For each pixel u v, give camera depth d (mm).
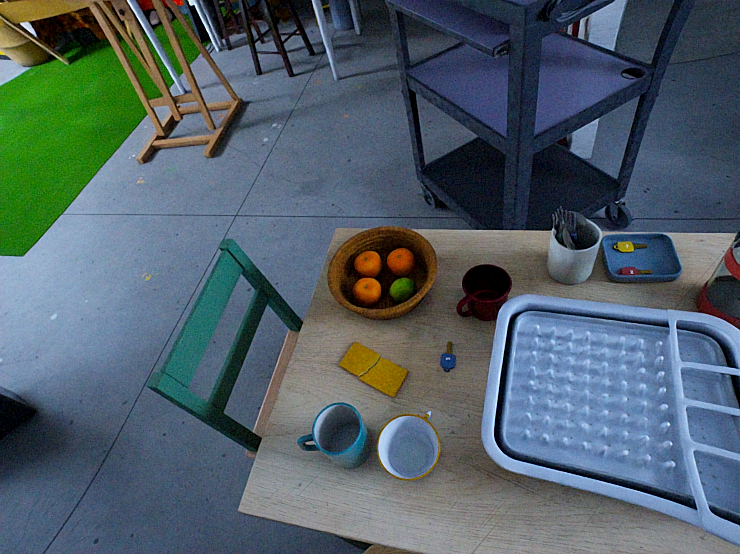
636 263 868
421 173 2004
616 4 1603
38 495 1617
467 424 745
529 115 1181
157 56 4135
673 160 2014
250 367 1772
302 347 907
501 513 653
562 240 890
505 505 658
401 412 780
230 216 2407
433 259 890
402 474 679
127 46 4482
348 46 3434
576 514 633
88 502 1556
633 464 624
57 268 2427
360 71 3142
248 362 1789
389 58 3176
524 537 628
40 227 2710
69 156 3225
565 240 752
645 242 894
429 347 848
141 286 2198
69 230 2635
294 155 2653
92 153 3183
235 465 1532
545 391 706
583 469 613
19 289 2376
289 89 3187
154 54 4185
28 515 1583
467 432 737
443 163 2029
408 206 2177
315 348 899
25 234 2692
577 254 800
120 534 1465
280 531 1370
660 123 2186
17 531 1561
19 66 4595
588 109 1301
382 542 660
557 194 1764
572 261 818
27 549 1517
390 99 2829
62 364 1980
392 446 727
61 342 2067
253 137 2874
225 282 1005
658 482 607
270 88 3256
